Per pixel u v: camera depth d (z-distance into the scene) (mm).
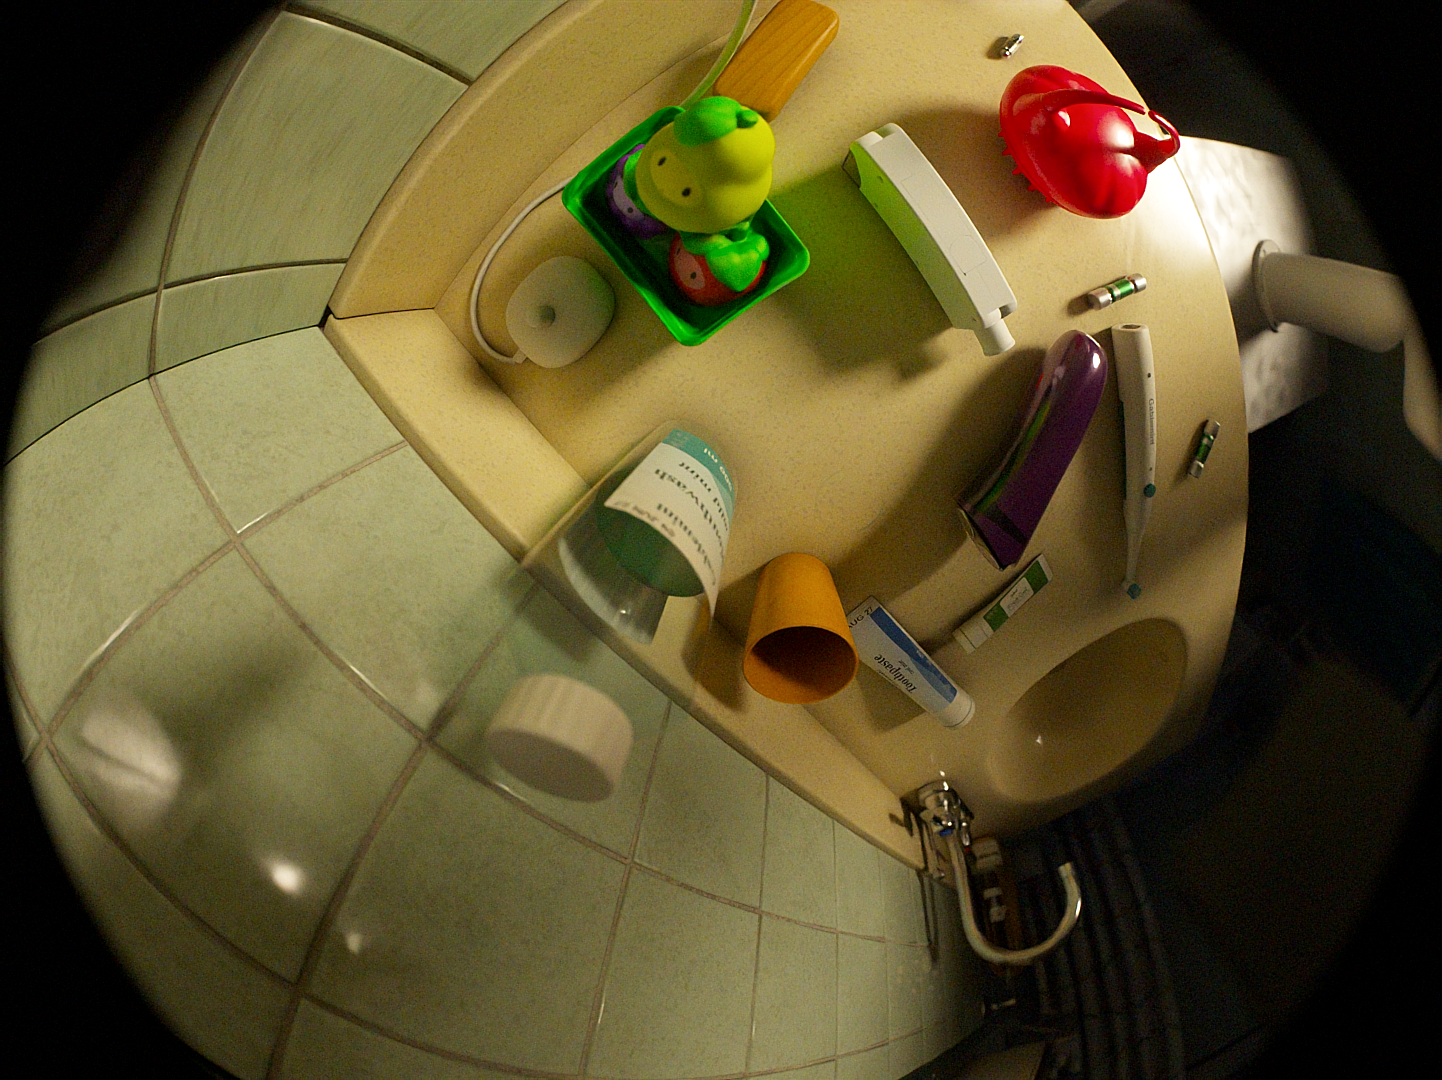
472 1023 67
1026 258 168
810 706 386
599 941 127
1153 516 239
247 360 95
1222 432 184
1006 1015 421
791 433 250
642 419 254
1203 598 271
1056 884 913
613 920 140
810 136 150
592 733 85
